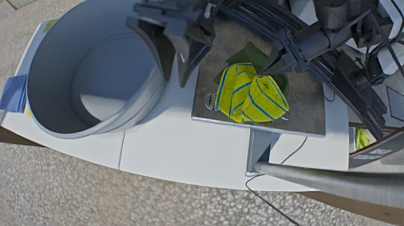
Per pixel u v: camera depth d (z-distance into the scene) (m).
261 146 0.438
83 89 0.499
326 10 0.152
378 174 0.091
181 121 0.493
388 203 0.068
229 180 0.458
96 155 0.460
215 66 0.444
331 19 0.162
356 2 0.125
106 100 0.492
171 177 0.456
